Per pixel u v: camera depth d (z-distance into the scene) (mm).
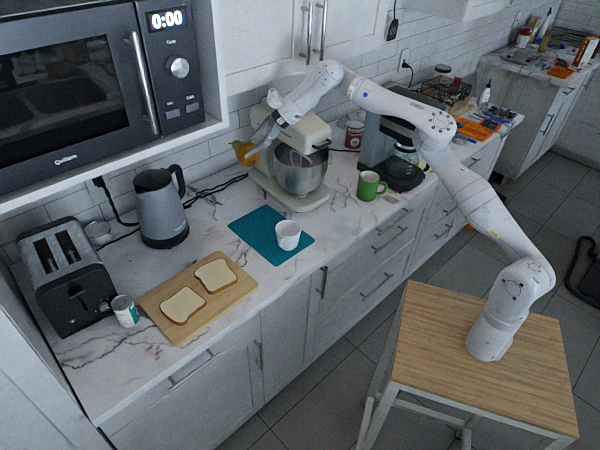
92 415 890
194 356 1040
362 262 1701
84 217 1313
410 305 1179
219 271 1195
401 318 1143
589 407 1873
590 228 2894
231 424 1603
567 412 949
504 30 2969
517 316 897
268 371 1565
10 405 758
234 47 1017
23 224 1179
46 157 689
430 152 1007
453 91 2052
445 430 1775
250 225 1393
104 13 637
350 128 1754
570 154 3631
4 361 688
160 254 1277
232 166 1676
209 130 912
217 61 833
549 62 2898
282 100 1092
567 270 2560
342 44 1288
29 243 1029
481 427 1790
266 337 1391
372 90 995
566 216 2990
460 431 1693
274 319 1383
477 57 2871
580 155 3573
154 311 1092
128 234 1330
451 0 1768
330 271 1488
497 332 963
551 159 3623
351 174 1665
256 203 1494
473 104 2257
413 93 1501
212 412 1418
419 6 1887
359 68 1951
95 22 634
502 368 1034
